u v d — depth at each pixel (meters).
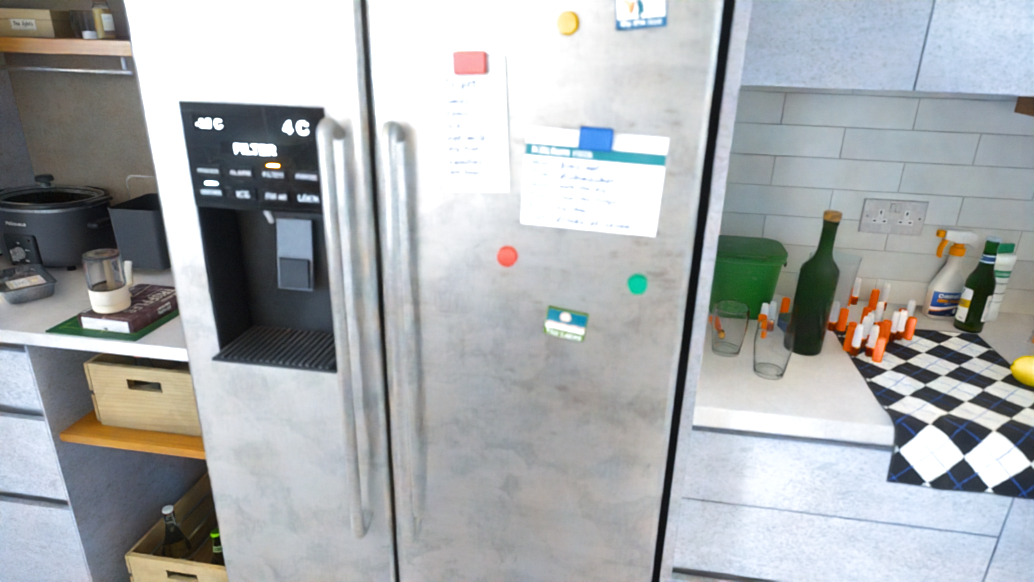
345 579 1.403
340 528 1.353
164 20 1.030
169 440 1.580
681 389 1.259
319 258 1.260
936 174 1.602
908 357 1.438
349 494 1.239
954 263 1.595
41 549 1.729
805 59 1.258
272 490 1.345
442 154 1.029
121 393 1.586
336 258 1.065
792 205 1.682
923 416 1.203
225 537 1.415
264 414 1.278
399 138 1.018
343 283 1.089
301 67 1.022
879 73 1.247
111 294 1.449
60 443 1.604
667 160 0.984
